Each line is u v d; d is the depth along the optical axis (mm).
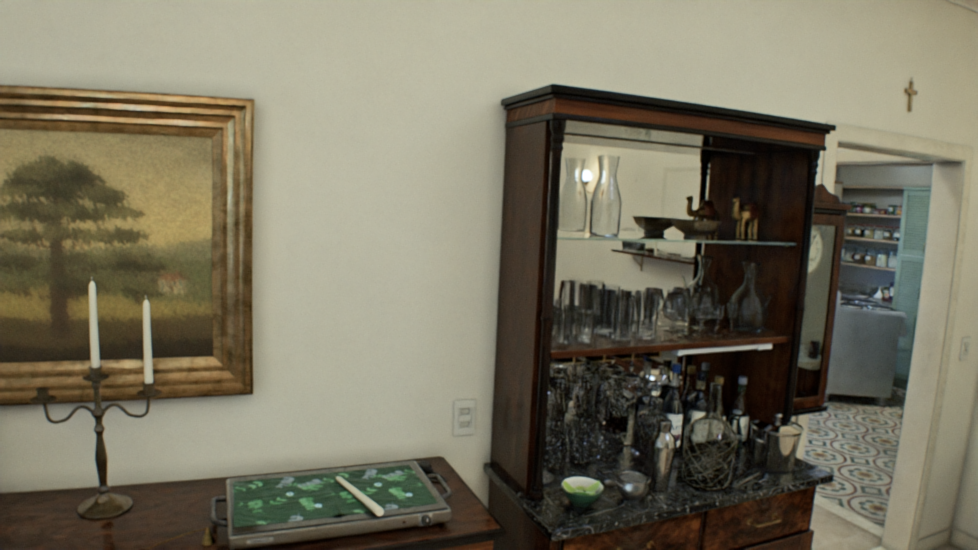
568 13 2063
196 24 1664
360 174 1883
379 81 1867
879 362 5876
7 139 1511
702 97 2303
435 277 2011
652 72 2210
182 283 1717
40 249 1573
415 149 1934
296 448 1915
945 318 3049
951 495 3302
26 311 1577
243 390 1772
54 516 1520
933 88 2803
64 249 1595
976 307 3149
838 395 6292
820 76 2514
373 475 1792
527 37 2021
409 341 2006
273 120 1772
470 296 2063
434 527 1618
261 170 1778
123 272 1657
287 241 1830
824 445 4897
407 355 2009
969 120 2940
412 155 1933
